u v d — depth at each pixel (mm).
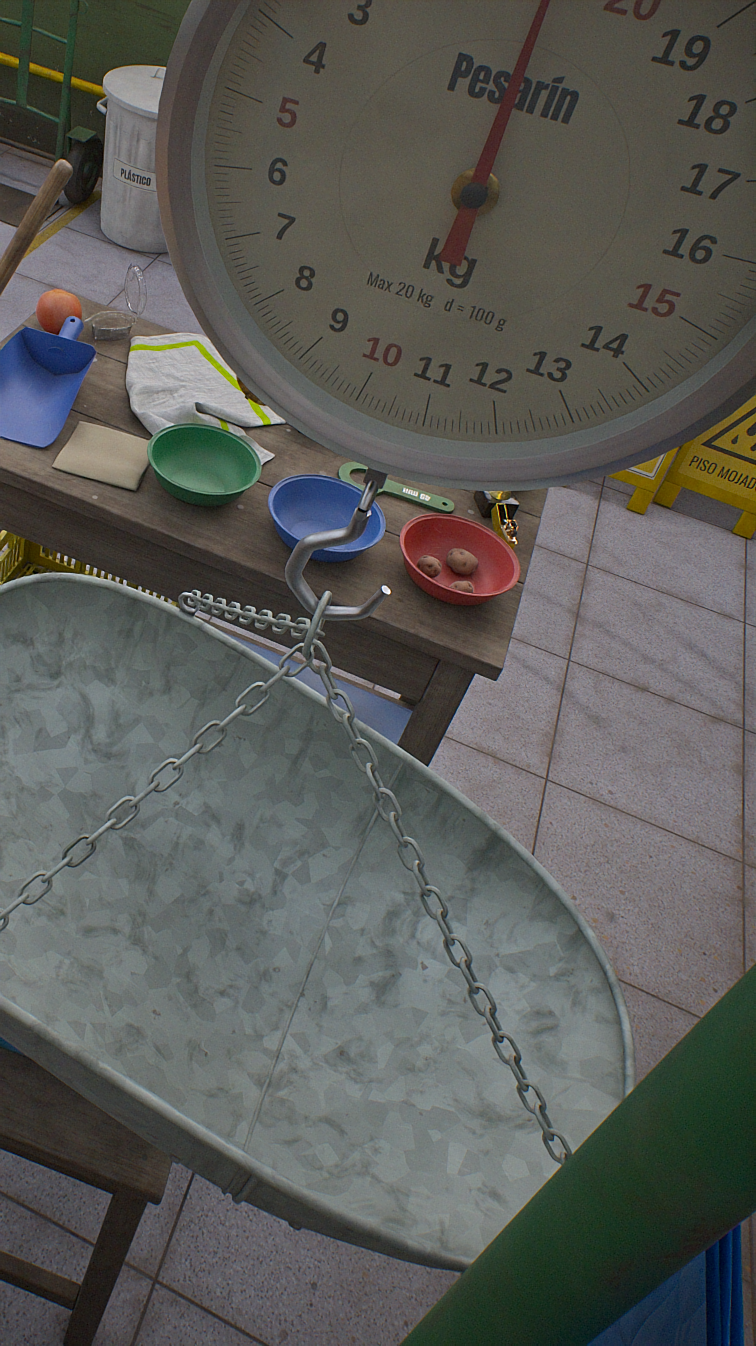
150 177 3763
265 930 902
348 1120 793
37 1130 1215
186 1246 1669
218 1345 1591
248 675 885
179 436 1720
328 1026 858
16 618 904
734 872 2344
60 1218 1668
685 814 2437
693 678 2765
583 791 2436
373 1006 860
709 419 429
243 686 892
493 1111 772
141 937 858
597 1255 364
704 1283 415
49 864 852
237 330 485
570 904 824
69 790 889
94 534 1706
